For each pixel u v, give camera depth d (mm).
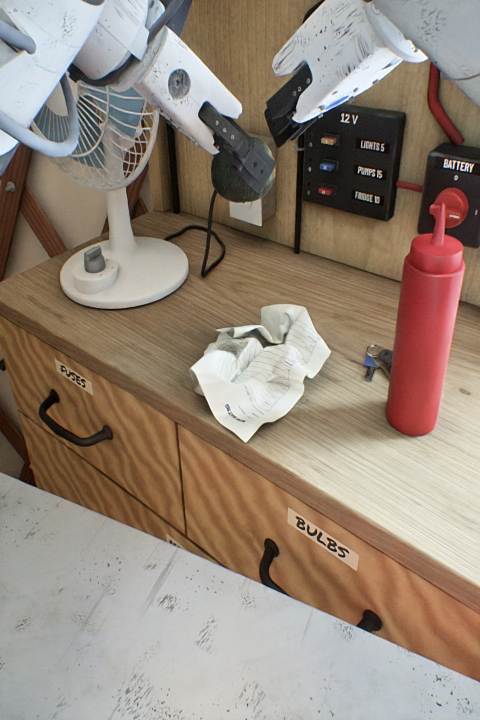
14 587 421
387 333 747
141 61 469
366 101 781
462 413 620
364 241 865
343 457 572
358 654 375
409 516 513
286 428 608
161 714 350
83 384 787
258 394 642
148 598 410
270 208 937
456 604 487
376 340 735
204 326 776
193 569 427
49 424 807
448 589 481
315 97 415
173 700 356
